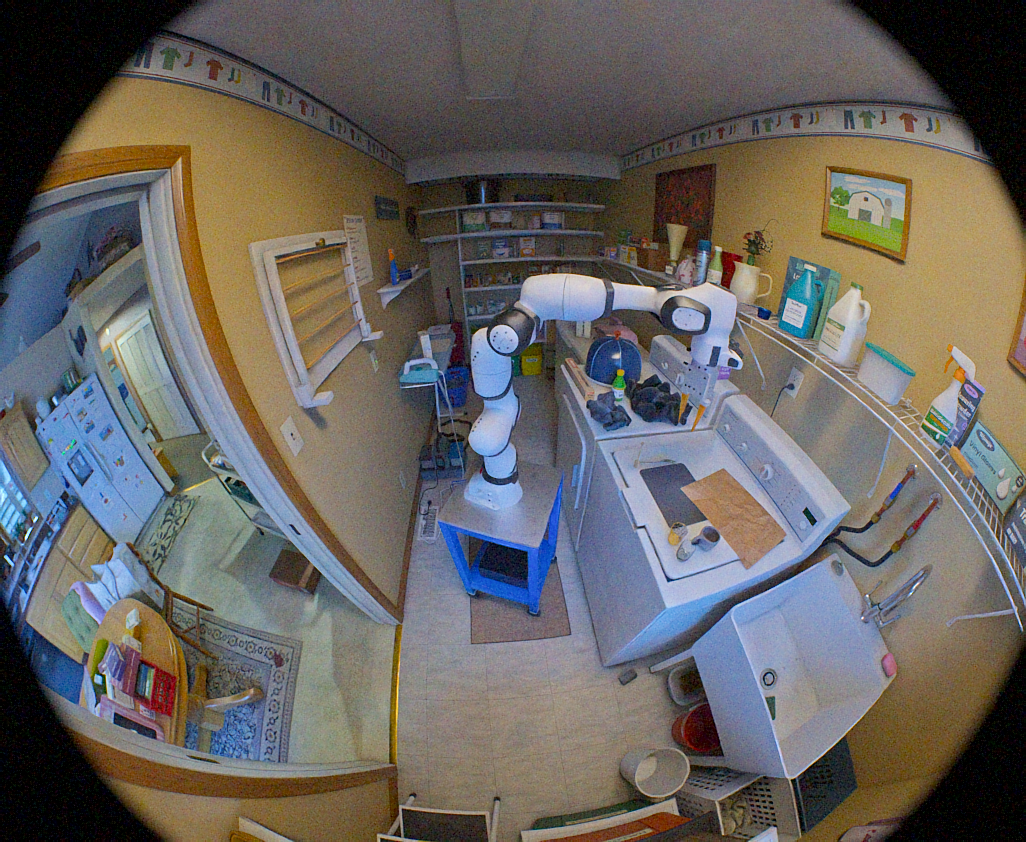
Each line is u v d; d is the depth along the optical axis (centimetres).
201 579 133.8
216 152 25.4
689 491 91.9
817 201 53.4
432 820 47.3
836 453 72.4
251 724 69.5
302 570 149.1
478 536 104.7
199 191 26.7
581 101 91.0
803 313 63.2
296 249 67.9
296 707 88.6
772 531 75.1
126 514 122.8
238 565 152.2
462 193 252.5
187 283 32.9
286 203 61.1
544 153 182.9
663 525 82.9
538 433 272.1
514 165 188.4
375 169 125.0
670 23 22.6
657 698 102.5
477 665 123.5
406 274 170.0
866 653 36.6
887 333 44.4
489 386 81.4
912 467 39.0
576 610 146.8
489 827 47.1
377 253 148.0
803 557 71.1
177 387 243.2
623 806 55.8
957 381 16.6
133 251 76.2
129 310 152.9
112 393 110.6
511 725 98.7
